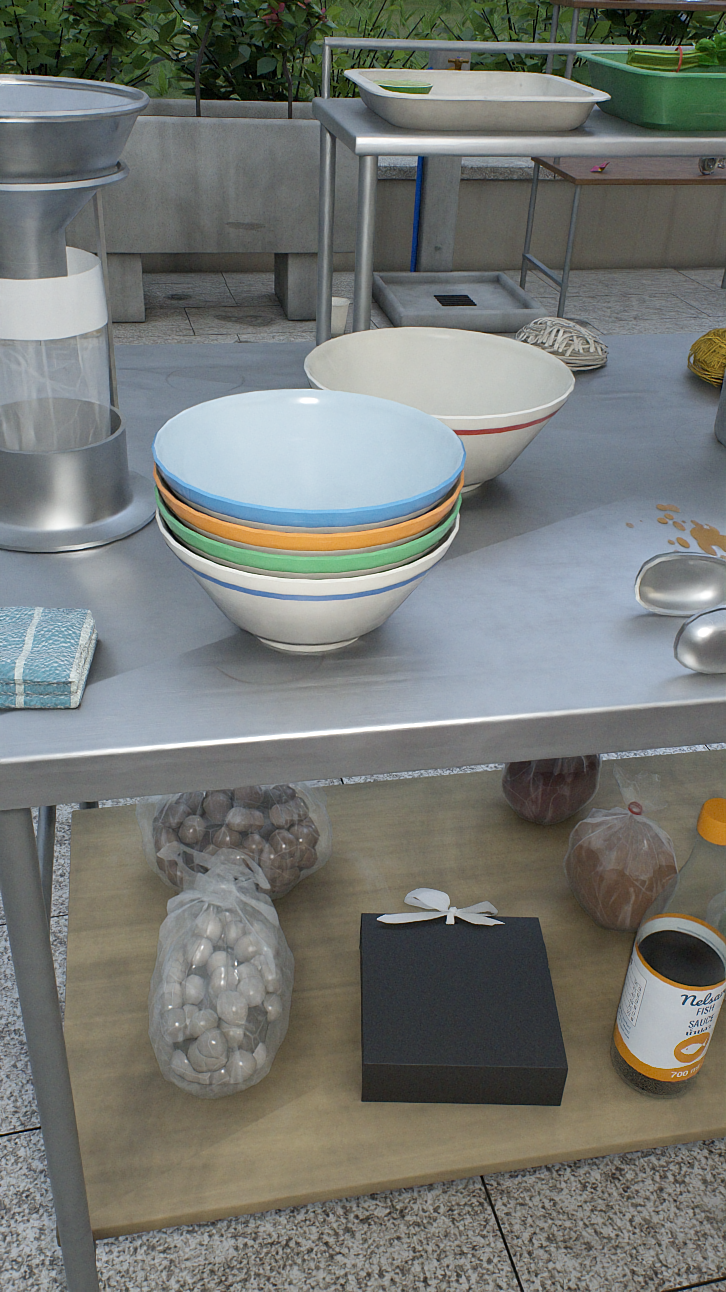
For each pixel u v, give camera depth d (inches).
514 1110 36.22
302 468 24.95
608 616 25.12
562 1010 39.66
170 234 134.63
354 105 35.41
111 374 28.76
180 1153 34.50
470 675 22.87
